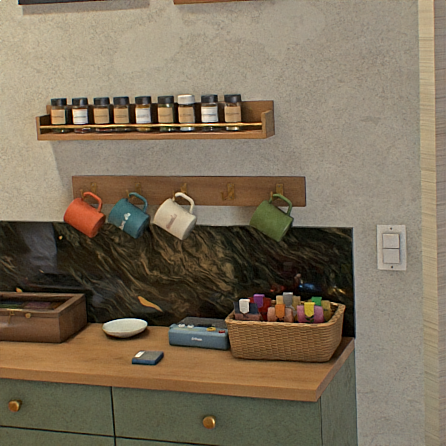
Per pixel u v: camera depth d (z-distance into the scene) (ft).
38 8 9.772
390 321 9.281
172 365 8.846
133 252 9.890
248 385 8.313
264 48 9.151
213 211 9.615
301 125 9.183
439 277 8.950
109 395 8.820
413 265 9.112
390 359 9.351
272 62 9.153
